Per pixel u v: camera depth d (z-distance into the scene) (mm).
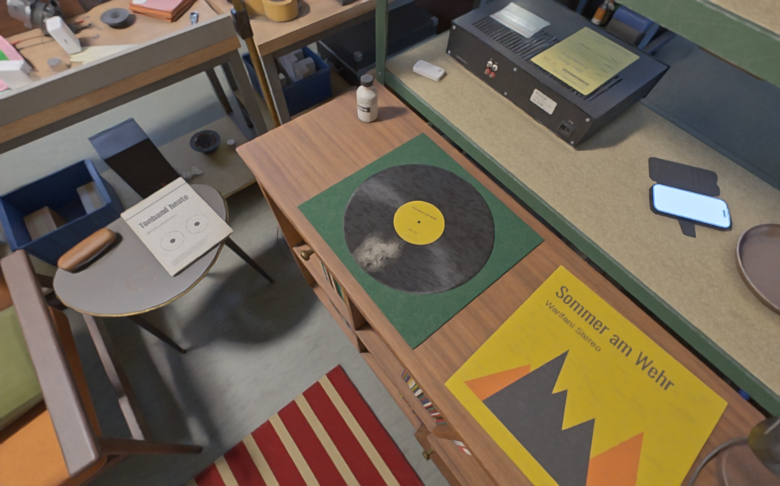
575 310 598
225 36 1049
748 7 361
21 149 1861
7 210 1343
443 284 615
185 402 1310
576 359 560
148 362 1374
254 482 1195
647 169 753
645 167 756
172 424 1275
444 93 850
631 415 523
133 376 1348
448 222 676
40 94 872
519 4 875
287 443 1250
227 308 1484
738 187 736
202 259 1019
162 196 1105
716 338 583
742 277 619
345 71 1743
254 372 1366
